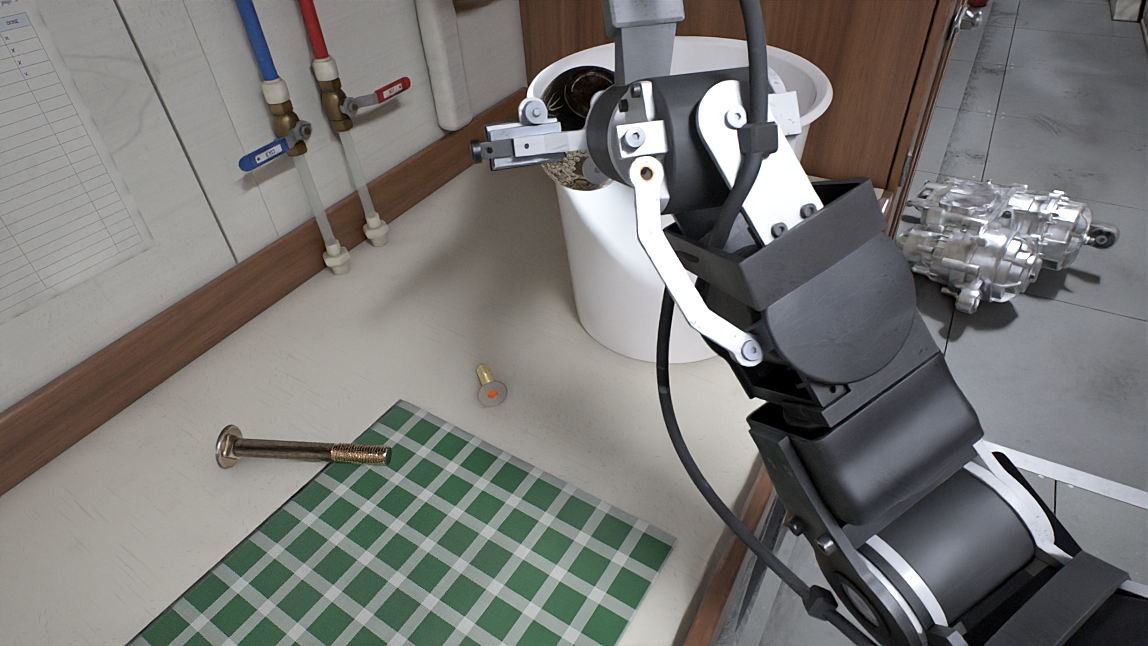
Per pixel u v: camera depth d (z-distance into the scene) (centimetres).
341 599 51.1
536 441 62.6
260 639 49.0
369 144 89.9
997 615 26.7
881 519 28.1
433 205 99.5
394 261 88.2
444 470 60.2
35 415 61.6
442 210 98.1
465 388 68.7
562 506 56.4
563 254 87.0
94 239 62.9
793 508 30.5
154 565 54.7
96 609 51.9
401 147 95.4
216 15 67.0
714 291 30.0
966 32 419.5
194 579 53.4
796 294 24.3
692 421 63.4
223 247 75.2
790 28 90.1
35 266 59.2
